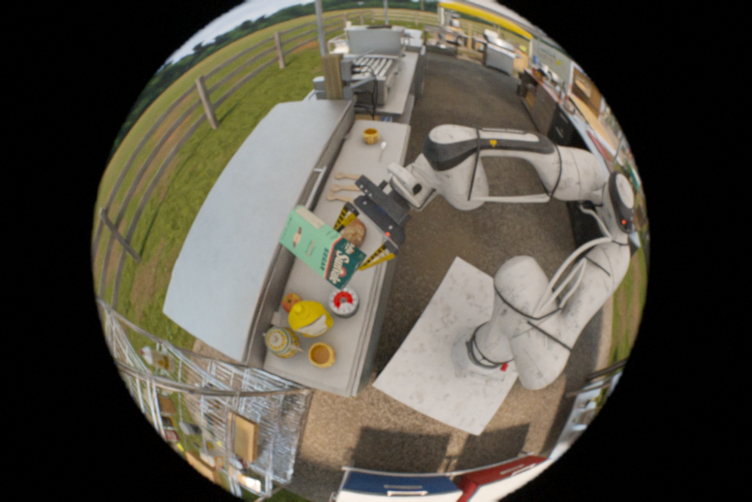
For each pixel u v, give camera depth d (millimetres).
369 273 770
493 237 1824
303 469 1058
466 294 725
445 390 598
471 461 1024
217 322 589
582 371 1172
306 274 776
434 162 401
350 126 1113
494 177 2113
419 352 657
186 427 343
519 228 1854
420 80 2294
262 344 658
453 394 590
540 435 973
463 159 377
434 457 1101
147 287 1723
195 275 657
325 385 624
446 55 4088
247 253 684
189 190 2282
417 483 757
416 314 1596
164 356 500
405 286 1686
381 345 1516
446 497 511
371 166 970
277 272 714
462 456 1068
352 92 1063
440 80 3154
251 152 901
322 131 921
